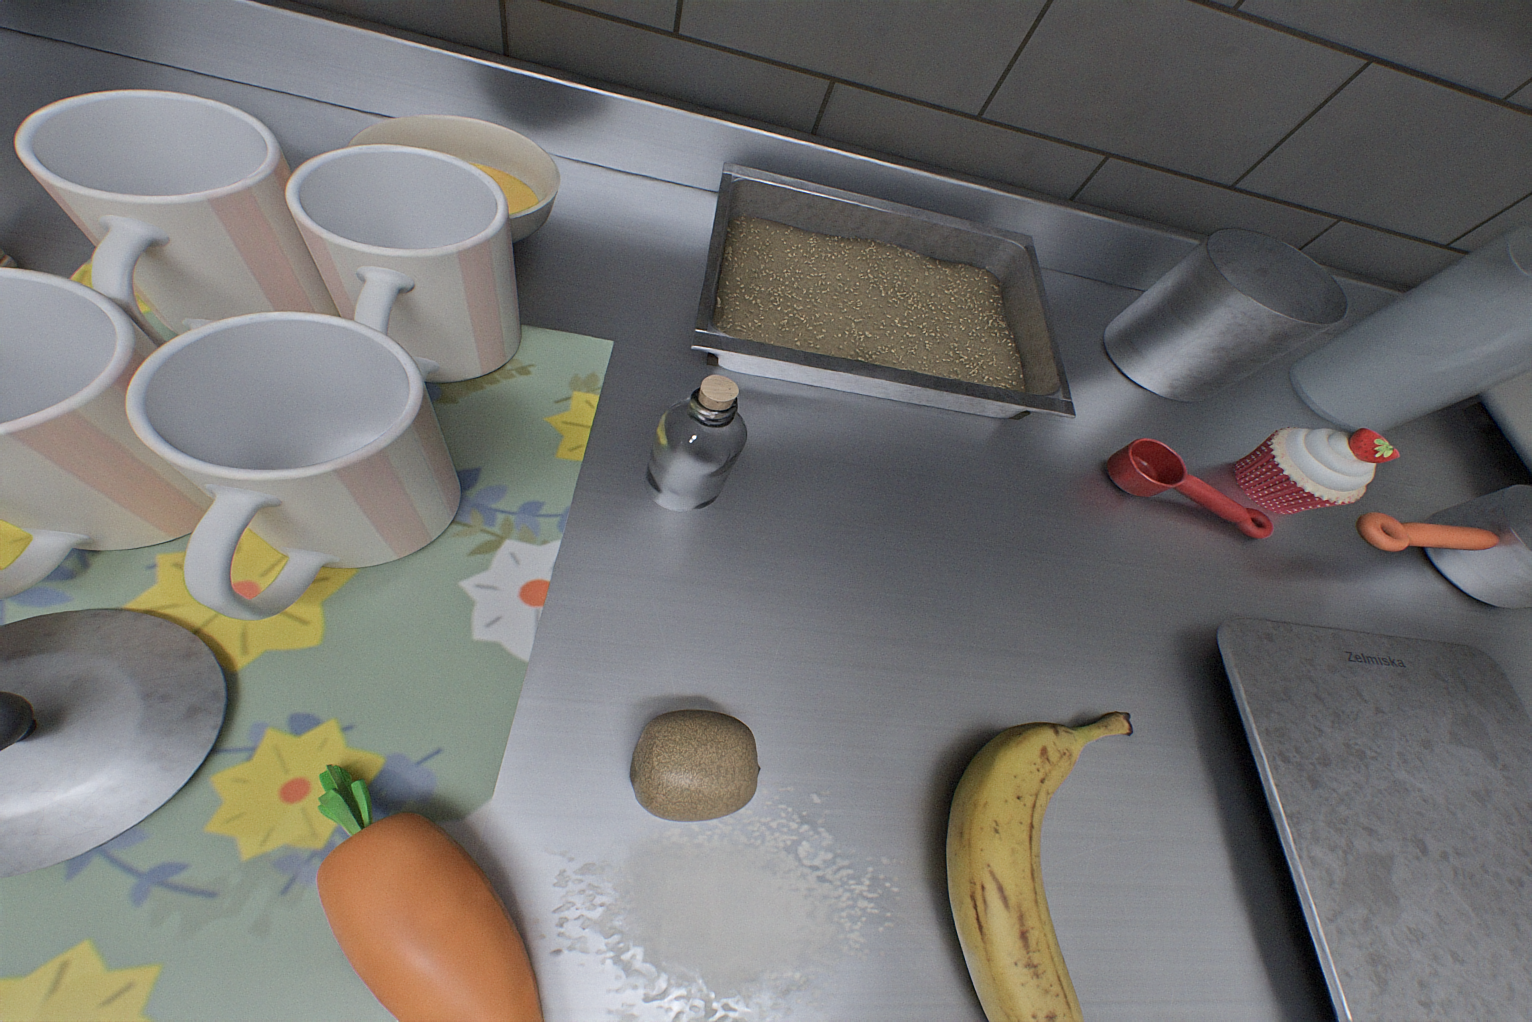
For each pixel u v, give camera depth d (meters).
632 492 0.342
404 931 0.198
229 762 0.242
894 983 0.256
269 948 0.218
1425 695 0.372
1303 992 0.292
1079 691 0.344
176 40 0.405
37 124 0.252
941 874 0.281
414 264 0.267
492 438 0.338
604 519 0.330
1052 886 0.290
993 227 0.486
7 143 0.361
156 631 0.249
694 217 0.470
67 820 0.213
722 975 0.244
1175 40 0.393
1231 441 0.485
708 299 0.374
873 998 0.252
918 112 0.442
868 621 0.336
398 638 0.277
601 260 0.425
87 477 0.222
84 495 0.228
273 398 0.266
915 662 0.330
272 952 0.218
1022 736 0.293
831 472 0.380
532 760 0.266
